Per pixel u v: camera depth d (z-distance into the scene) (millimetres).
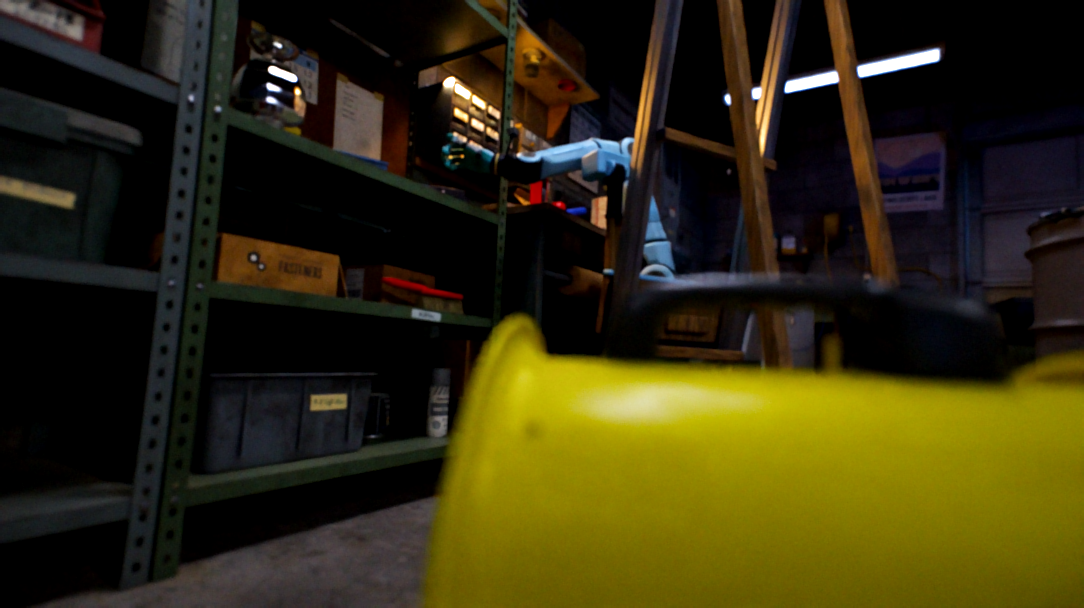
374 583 953
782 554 294
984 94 4225
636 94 3889
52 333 1193
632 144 1765
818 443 331
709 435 343
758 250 1102
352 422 1345
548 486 333
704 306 443
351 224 1845
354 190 1529
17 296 1159
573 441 351
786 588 287
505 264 2469
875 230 1330
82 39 868
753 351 3263
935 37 3637
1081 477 299
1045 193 3967
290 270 1200
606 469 334
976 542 284
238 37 1522
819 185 4748
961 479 305
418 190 1442
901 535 290
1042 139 4008
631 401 375
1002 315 2957
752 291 431
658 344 445
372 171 1316
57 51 836
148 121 1097
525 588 310
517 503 330
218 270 1085
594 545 312
